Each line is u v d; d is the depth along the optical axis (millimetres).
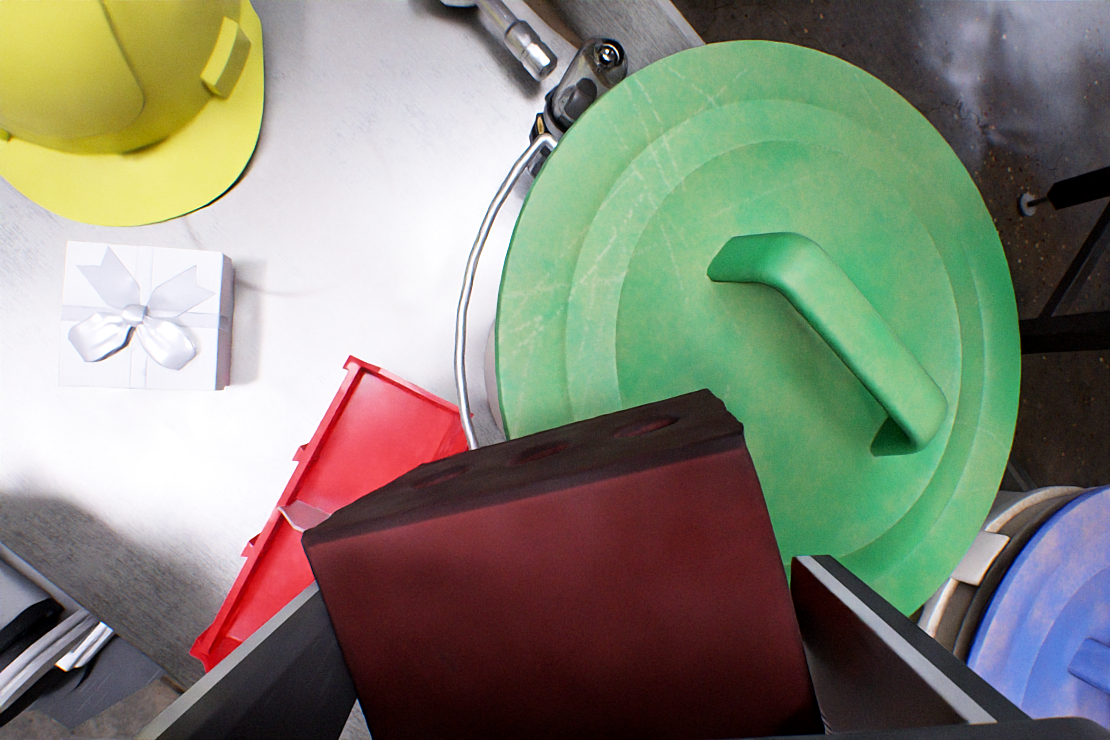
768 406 212
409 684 88
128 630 347
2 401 328
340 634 90
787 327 214
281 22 377
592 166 190
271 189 375
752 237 197
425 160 406
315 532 89
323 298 385
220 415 365
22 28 229
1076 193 1638
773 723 77
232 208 368
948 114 1719
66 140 304
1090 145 1937
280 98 377
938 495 238
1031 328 1348
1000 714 55
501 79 423
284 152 378
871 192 229
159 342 315
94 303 312
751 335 210
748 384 209
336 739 89
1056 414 1853
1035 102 1849
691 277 203
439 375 407
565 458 91
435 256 407
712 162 205
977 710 56
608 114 192
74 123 279
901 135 232
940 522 237
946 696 59
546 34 434
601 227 193
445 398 408
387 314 397
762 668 76
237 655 76
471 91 416
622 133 194
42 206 332
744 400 209
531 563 81
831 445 220
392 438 395
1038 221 1839
